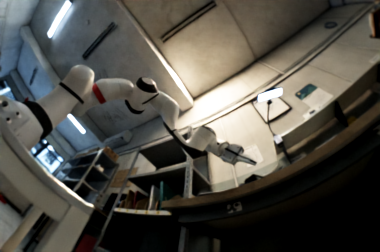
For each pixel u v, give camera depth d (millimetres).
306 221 254
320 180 152
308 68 1040
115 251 650
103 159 2130
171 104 680
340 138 157
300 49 1357
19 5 2166
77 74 427
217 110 1813
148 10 2245
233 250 368
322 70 848
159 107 689
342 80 585
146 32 2400
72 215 113
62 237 82
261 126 1068
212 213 296
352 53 580
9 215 781
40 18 2819
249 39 2015
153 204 729
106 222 670
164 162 1428
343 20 848
